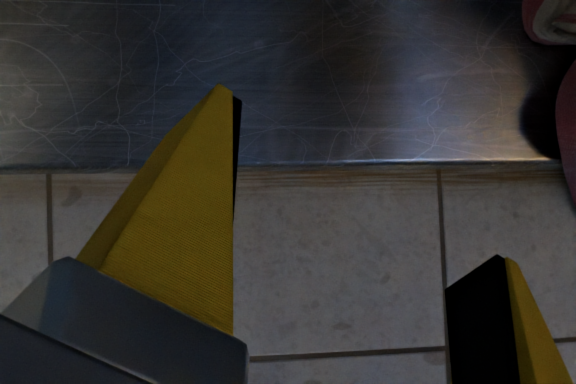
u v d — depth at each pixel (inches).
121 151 20.10
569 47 22.40
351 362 22.27
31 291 4.10
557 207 23.68
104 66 20.20
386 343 22.48
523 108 22.01
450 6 21.89
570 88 21.67
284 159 20.78
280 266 22.16
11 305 4.23
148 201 4.74
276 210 22.27
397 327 22.57
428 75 21.62
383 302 22.56
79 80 20.07
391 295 22.61
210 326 4.34
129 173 21.68
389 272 22.65
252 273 22.02
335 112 21.10
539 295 23.36
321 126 21.01
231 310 4.65
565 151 21.48
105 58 20.22
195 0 20.72
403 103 21.43
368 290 22.51
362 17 21.44
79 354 3.32
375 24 21.48
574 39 20.97
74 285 3.98
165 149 5.44
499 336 6.26
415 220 22.90
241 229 22.06
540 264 23.44
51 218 21.28
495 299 6.43
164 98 20.39
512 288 6.48
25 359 3.18
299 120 20.93
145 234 4.59
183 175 5.02
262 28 20.96
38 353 3.22
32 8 20.01
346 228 22.55
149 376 3.98
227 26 20.81
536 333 6.30
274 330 21.99
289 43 21.05
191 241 4.76
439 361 22.69
